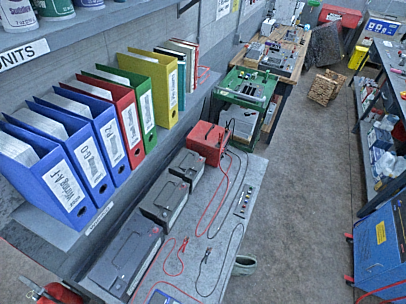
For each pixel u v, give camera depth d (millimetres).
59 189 502
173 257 1187
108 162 640
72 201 555
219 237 1284
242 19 2223
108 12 452
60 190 506
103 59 782
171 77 811
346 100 3722
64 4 391
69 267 1007
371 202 1980
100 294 1039
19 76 547
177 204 1226
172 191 1258
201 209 1403
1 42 318
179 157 1443
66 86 633
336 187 2386
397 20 4140
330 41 4162
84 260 1104
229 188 1531
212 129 1648
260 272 1733
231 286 1650
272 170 2493
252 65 2256
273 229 1998
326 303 1605
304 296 1631
